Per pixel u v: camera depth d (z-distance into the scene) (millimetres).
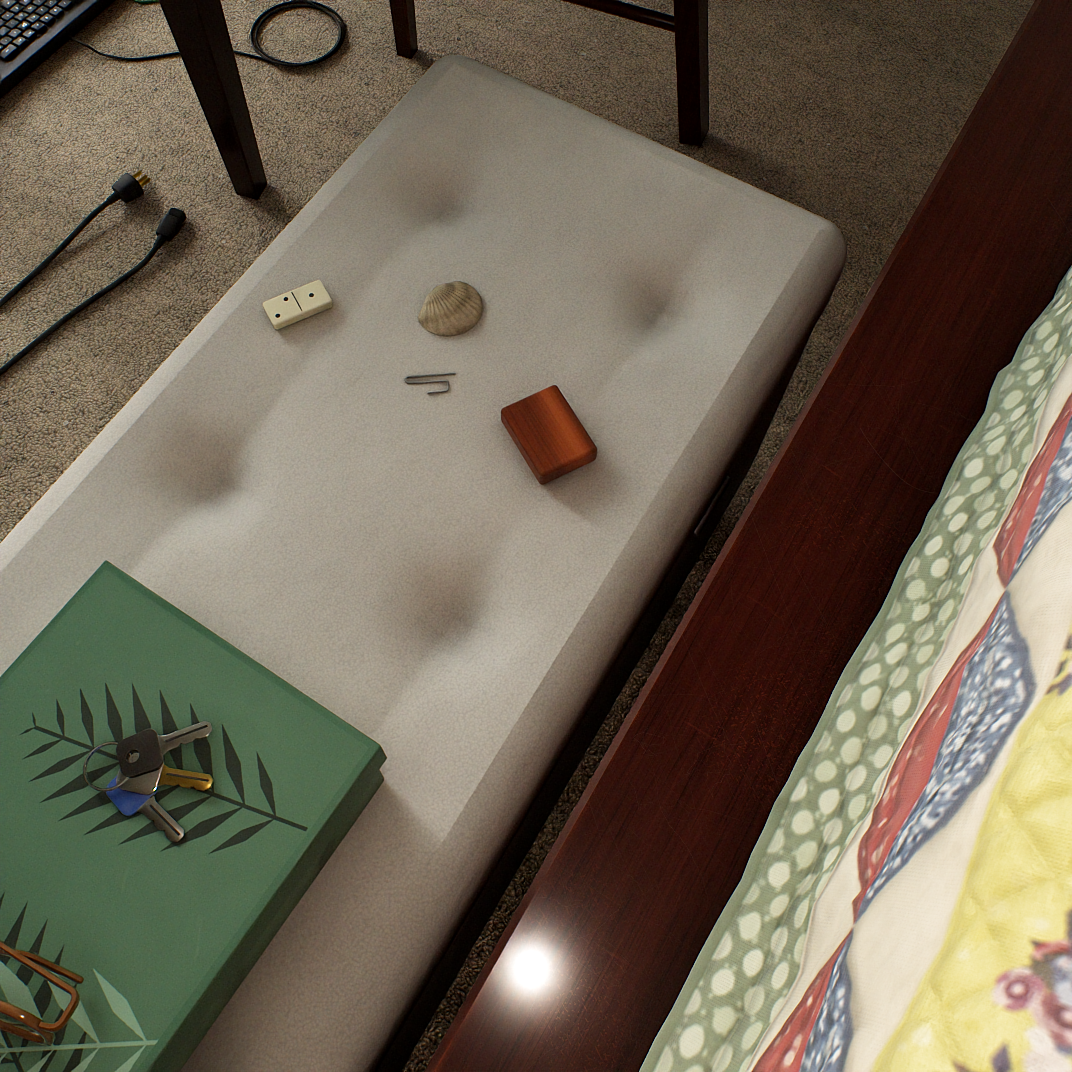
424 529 703
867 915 397
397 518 705
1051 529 441
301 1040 568
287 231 809
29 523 697
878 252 1389
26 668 566
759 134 1475
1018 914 331
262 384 748
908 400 660
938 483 635
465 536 702
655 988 512
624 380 757
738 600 600
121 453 720
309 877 586
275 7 1562
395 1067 799
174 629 577
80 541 692
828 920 453
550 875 534
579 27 1560
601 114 1486
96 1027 493
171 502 717
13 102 1474
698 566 1191
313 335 766
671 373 759
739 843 543
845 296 1357
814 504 627
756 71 1528
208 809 537
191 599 677
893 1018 342
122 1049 489
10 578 678
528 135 853
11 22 1510
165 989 501
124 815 535
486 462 723
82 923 512
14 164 1426
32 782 541
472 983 1002
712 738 566
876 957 372
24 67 1480
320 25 1551
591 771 1090
